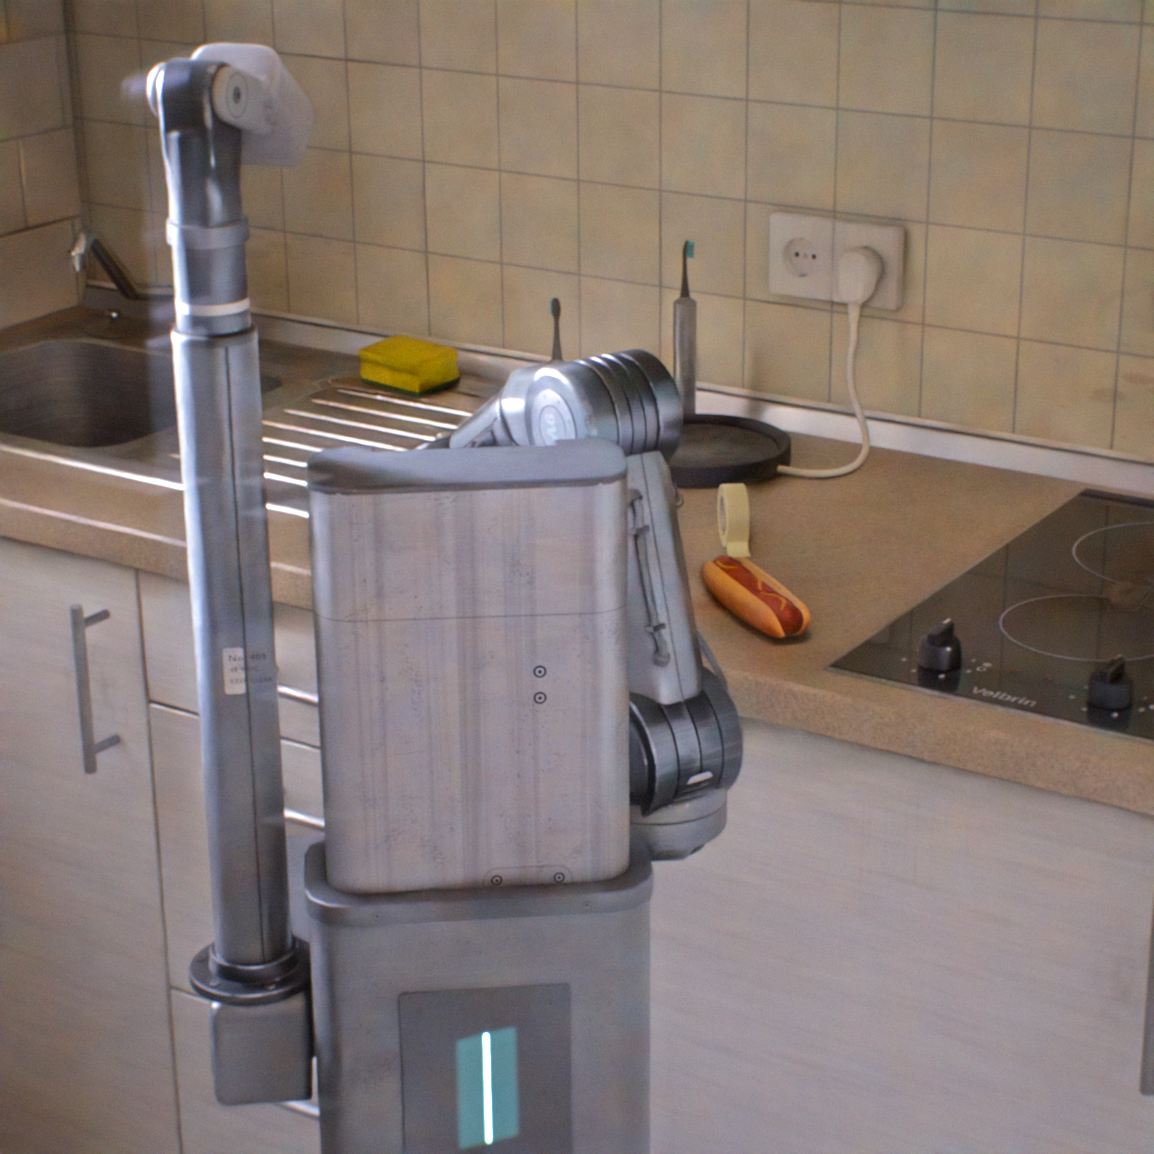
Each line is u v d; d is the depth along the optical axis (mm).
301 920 1786
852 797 1946
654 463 1765
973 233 2375
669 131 2524
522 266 2675
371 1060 1648
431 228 2726
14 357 2849
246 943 1682
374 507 1529
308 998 1703
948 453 2449
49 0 2905
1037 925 1889
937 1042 1973
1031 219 2338
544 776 1604
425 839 1611
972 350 2413
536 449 1591
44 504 2340
